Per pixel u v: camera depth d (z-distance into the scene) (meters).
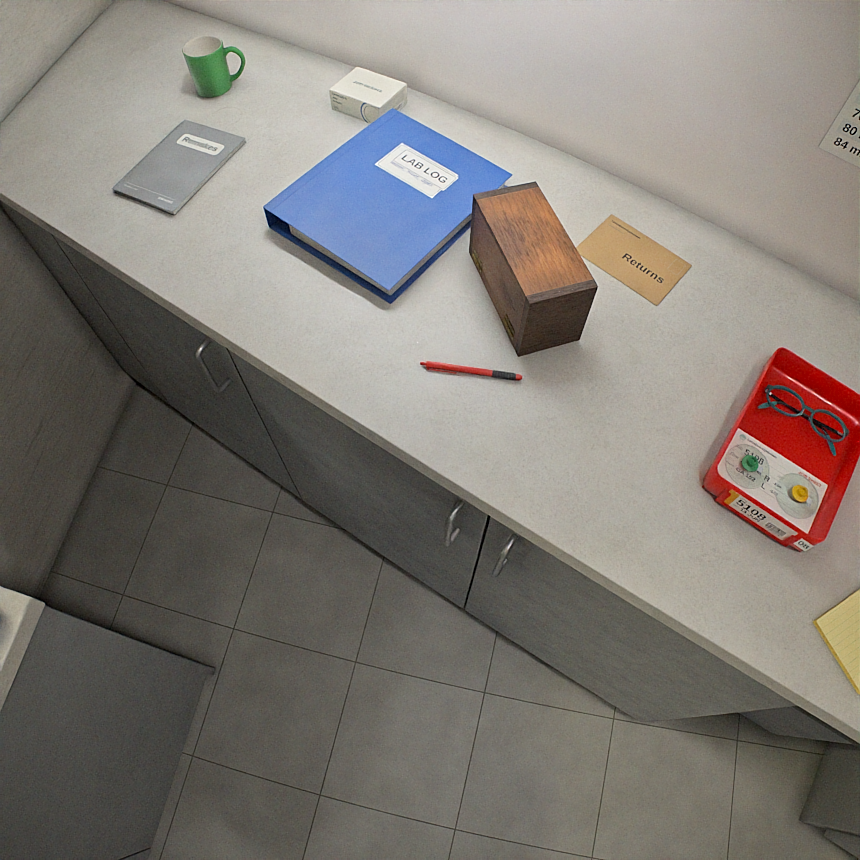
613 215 1.024
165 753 1.259
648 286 0.955
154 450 1.813
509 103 1.081
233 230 1.007
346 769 1.434
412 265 0.929
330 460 1.165
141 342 1.373
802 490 0.777
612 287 0.955
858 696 0.680
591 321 0.925
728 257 0.989
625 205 1.038
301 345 0.903
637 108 0.941
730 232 1.015
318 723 1.482
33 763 0.808
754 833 1.353
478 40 1.009
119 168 1.085
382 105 1.090
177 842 1.346
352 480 1.182
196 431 1.842
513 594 1.142
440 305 0.936
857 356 0.904
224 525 1.712
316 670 1.541
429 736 1.471
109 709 1.002
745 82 0.805
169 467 1.789
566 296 0.799
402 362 0.890
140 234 1.007
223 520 1.719
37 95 1.203
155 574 1.646
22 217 1.184
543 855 1.344
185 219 1.021
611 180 1.066
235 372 1.093
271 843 1.352
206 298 0.943
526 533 0.798
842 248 0.904
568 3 0.866
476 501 0.814
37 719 0.805
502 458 0.825
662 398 0.867
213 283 0.956
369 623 1.597
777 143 0.845
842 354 0.905
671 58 0.843
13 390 1.384
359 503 1.291
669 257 0.984
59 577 1.634
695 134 0.916
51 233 1.060
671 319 0.929
